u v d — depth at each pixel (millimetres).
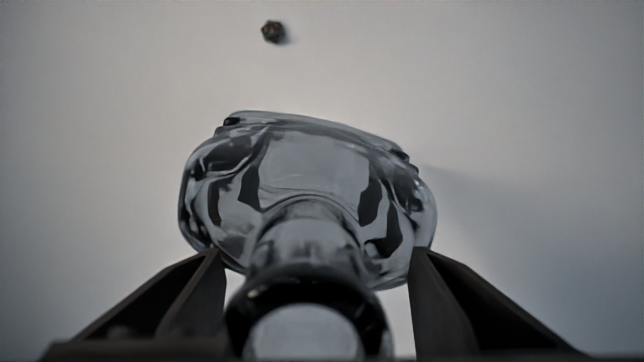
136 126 454
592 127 503
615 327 601
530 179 516
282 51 444
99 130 451
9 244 481
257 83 451
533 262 554
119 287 510
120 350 52
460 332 78
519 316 93
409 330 570
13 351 524
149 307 99
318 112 467
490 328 102
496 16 453
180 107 452
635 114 503
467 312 107
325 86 459
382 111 473
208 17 427
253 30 435
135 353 52
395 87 466
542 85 481
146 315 99
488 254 544
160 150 464
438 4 444
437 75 467
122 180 470
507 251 545
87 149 456
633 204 541
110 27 422
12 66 424
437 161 498
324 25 439
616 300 586
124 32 424
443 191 511
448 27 452
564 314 585
